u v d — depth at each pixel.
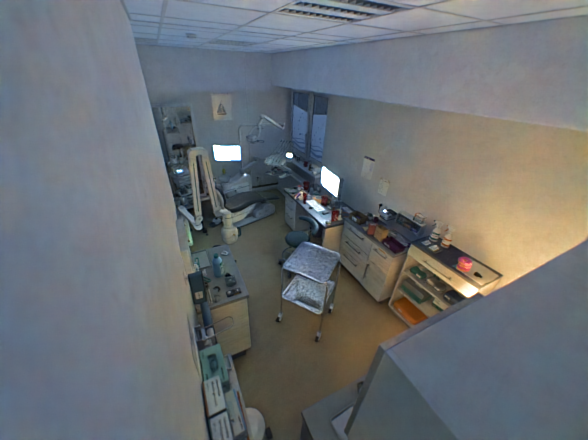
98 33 0.491
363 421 0.758
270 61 4.809
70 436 0.136
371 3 1.285
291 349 2.613
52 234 0.164
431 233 2.527
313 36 2.386
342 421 1.355
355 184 3.660
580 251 0.961
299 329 2.820
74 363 0.156
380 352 0.606
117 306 0.254
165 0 1.292
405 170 2.814
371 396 0.686
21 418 0.107
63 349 0.148
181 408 0.469
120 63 0.734
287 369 2.436
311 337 2.739
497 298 0.741
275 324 2.866
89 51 0.382
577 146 1.588
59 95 0.228
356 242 3.245
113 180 0.351
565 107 1.431
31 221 0.145
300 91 4.902
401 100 2.392
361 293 3.314
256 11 1.460
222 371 1.124
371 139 3.188
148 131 1.242
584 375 0.553
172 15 1.670
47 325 0.138
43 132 0.183
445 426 0.469
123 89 0.671
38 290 0.137
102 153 0.326
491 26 1.644
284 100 5.311
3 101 0.144
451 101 1.984
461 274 2.118
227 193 4.858
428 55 2.073
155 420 0.294
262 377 2.365
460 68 1.878
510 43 1.590
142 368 0.289
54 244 0.164
